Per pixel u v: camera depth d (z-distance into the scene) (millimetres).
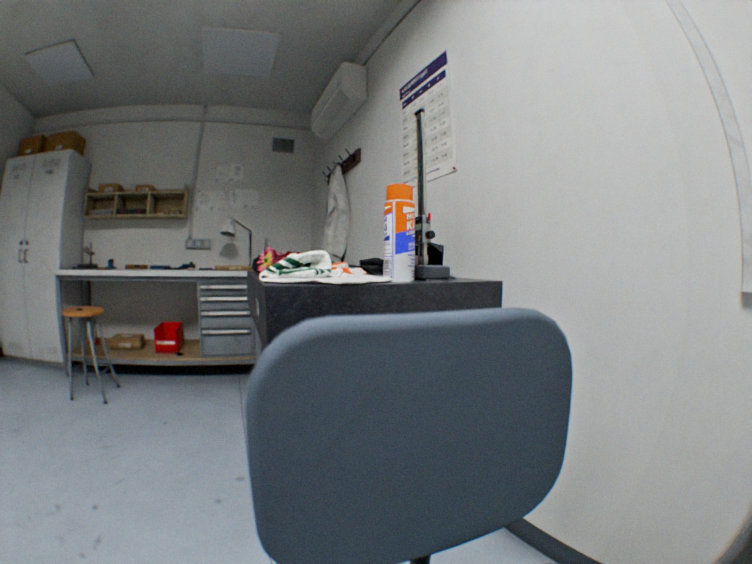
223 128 2689
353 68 1798
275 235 2971
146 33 1302
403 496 222
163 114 2391
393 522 217
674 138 376
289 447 203
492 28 832
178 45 1564
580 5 490
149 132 2343
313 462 207
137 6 1006
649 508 328
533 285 795
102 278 1717
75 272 1575
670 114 369
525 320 269
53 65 1049
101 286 2189
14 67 726
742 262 246
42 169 1468
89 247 2119
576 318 659
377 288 636
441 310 709
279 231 2988
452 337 246
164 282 2497
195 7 1227
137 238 2363
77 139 1773
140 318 2382
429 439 233
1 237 1249
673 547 192
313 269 629
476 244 1017
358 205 1980
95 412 1207
